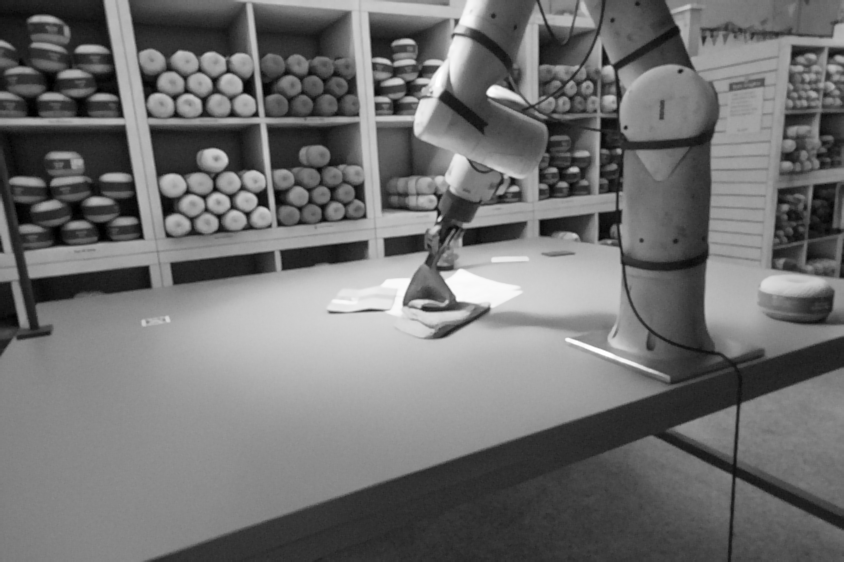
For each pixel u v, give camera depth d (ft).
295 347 3.416
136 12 5.931
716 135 11.494
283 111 5.940
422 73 6.921
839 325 3.312
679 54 2.864
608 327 3.485
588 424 2.350
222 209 5.798
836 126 11.715
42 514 1.868
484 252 6.453
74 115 5.360
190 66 5.501
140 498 1.921
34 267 5.255
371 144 6.559
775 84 10.402
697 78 2.517
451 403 2.519
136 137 5.455
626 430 2.514
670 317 2.812
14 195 5.161
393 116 6.637
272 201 6.153
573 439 2.324
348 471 2.010
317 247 7.775
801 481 6.188
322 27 6.900
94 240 5.549
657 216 2.737
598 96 8.017
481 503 6.043
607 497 6.044
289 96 5.980
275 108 5.885
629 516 5.720
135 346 3.611
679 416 2.668
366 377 2.877
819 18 42.430
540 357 3.031
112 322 4.232
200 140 6.876
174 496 1.920
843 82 11.136
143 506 1.875
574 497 6.069
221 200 5.789
